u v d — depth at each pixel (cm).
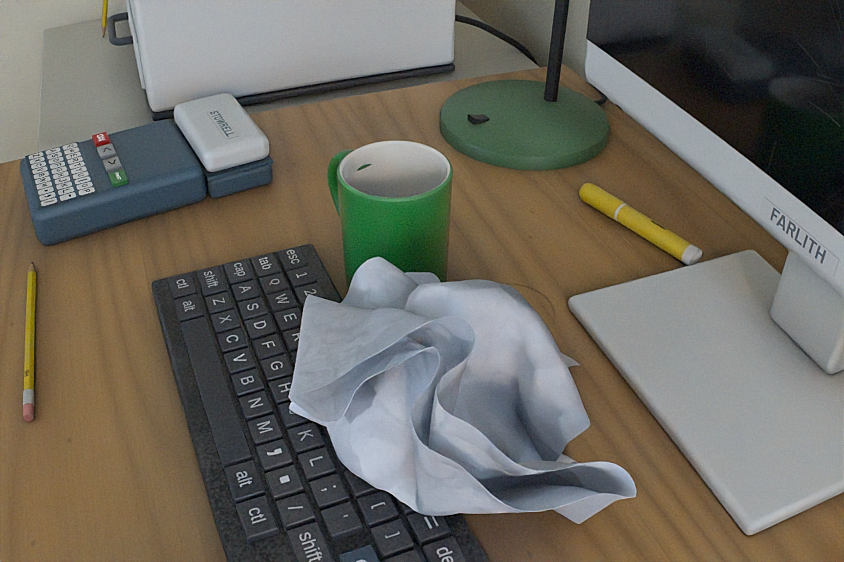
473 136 78.1
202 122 73.1
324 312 48.2
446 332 43.1
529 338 44.3
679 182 75.4
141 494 46.9
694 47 53.9
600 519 46.2
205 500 46.8
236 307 58.5
